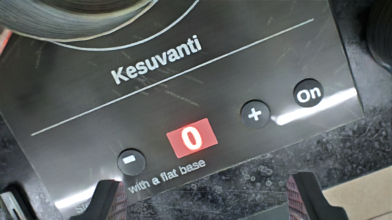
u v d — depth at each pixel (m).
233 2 0.329
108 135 0.365
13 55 0.343
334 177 0.445
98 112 0.358
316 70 0.345
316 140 0.432
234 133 0.363
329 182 0.447
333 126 0.361
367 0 0.388
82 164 0.374
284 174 0.444
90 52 0.342
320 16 0.332
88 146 0.368
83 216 0.175
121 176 0.377
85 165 0.374
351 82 0.348
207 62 0.344
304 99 0.350
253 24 0.334
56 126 0.363
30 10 0.305
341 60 0.342
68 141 0.367
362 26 0.395
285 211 1.112
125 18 0.300
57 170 0.376
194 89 0.351
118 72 0.347
